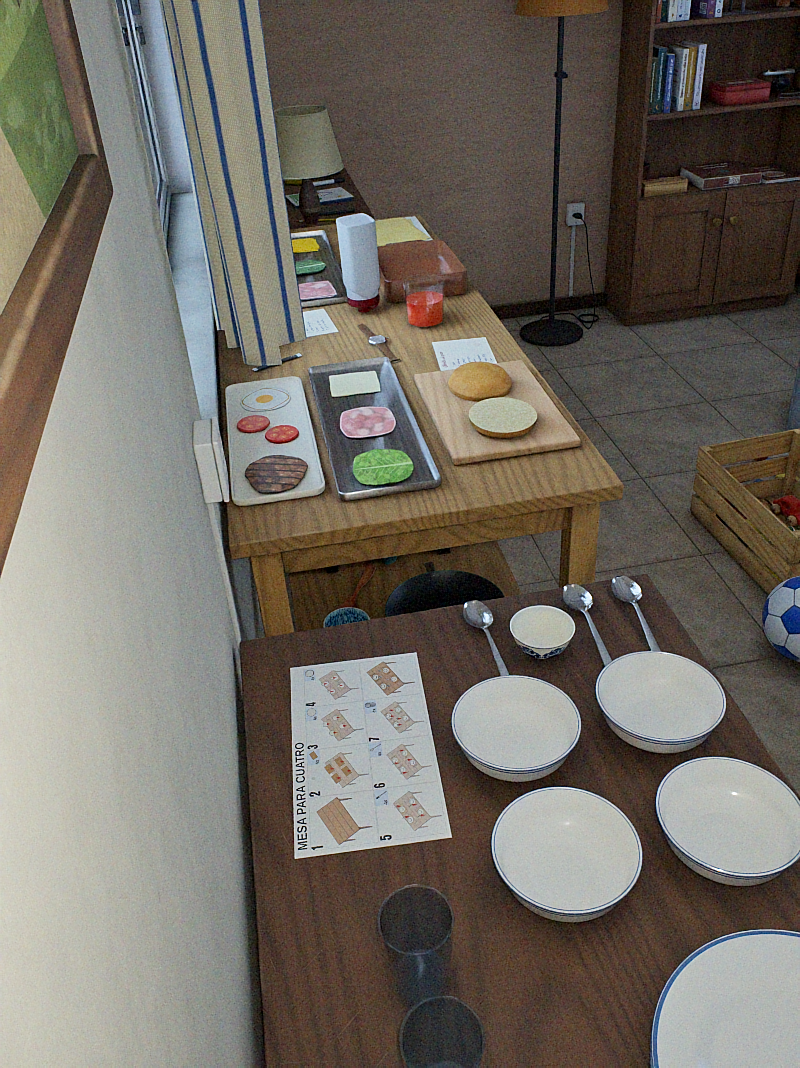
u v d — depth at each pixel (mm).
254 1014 880
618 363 3818
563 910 859
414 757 1090
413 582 1893
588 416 3453
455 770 1071
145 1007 448
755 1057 771
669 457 3172
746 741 1081
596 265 4235
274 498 1461
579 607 1297
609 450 3236
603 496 1453
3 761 303
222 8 1058
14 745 316
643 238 3875
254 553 1391
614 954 875
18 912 295
